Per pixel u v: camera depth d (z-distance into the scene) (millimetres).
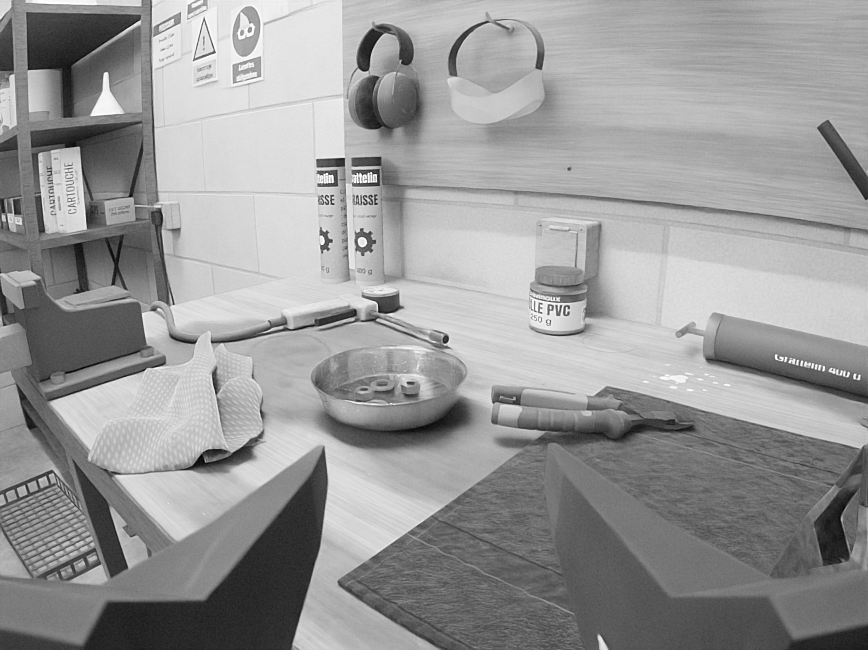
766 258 696
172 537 366
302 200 1281
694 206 728
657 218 785
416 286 1055
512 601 308
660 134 731
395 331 802
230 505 405
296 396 595
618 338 763
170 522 380
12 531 1601
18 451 2121
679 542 79
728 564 72
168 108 1613
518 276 963
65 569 1465
